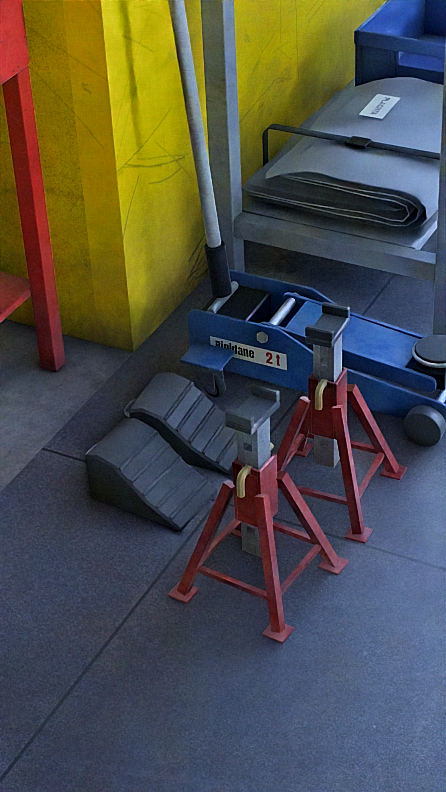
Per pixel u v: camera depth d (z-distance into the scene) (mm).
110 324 2908
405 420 2640
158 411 2611
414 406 2654
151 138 2779
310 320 2743
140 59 2674
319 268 3138
